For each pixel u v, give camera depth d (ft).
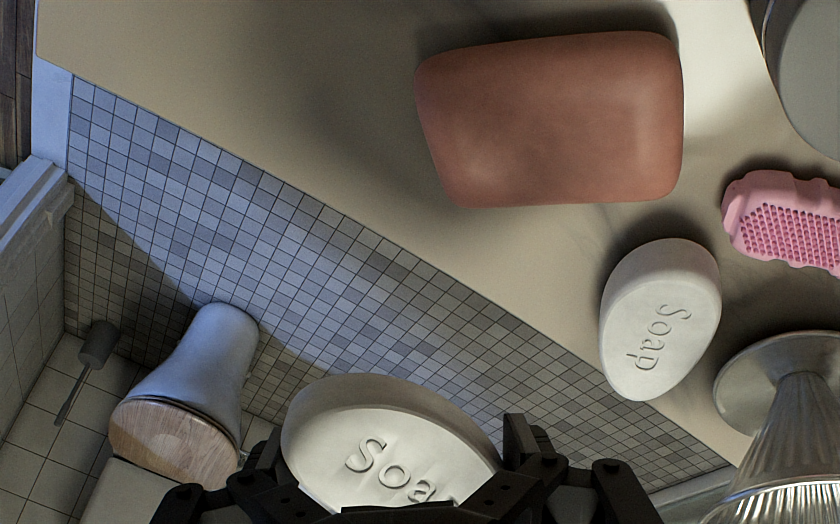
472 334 5.205
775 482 0.760
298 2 0.551
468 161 0.642
